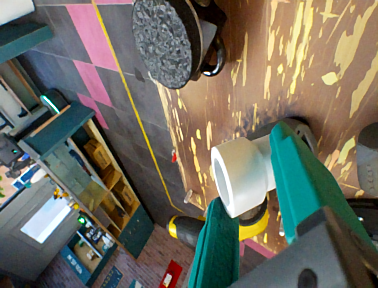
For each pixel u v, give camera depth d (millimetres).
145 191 3943
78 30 1834
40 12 2047
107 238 4124
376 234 254
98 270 4623
